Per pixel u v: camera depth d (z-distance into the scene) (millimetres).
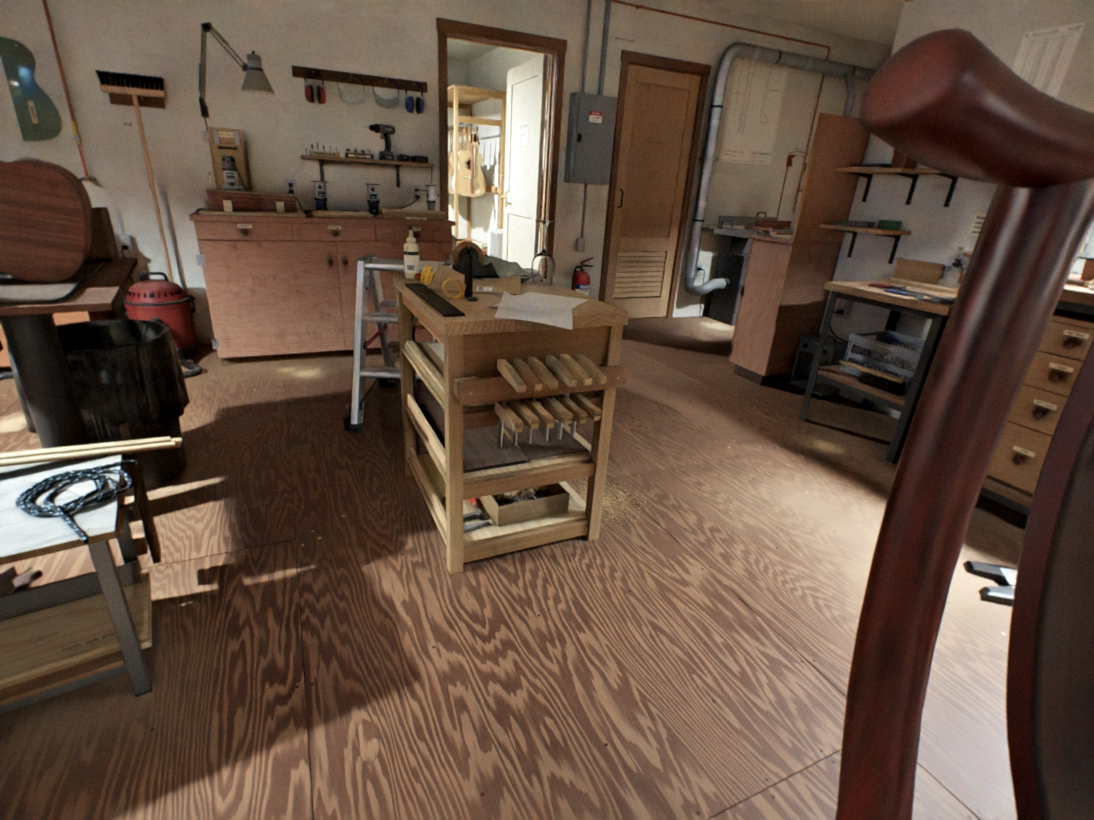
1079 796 380
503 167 6215
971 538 2021
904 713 249
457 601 1580
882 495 2283
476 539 1718
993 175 175
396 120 3690
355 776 1107
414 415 2004
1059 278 193
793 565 1817
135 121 3150
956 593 1729
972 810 1109
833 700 1335
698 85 4496
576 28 3941
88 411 1800
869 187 3102
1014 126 158
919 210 2876
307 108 3462
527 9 3765
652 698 1314
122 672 1211
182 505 1951
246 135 3386
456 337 1404
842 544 1943
